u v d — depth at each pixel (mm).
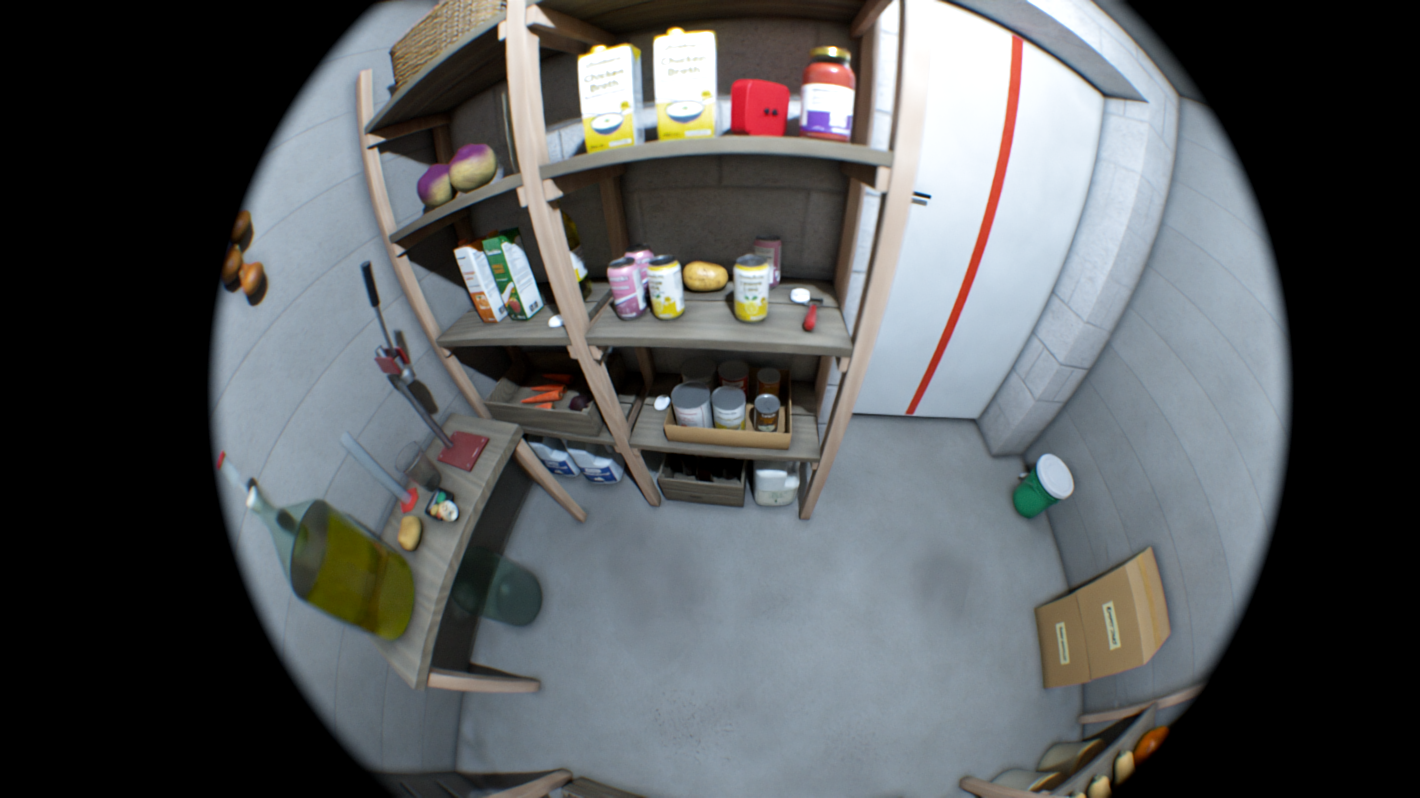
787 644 780
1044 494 894
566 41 283
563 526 1032
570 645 716
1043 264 801
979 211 743
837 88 316
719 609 864
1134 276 516
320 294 218
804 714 607
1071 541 803
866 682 667
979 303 973
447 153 456
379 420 443
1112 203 451
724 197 645
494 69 288
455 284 683
